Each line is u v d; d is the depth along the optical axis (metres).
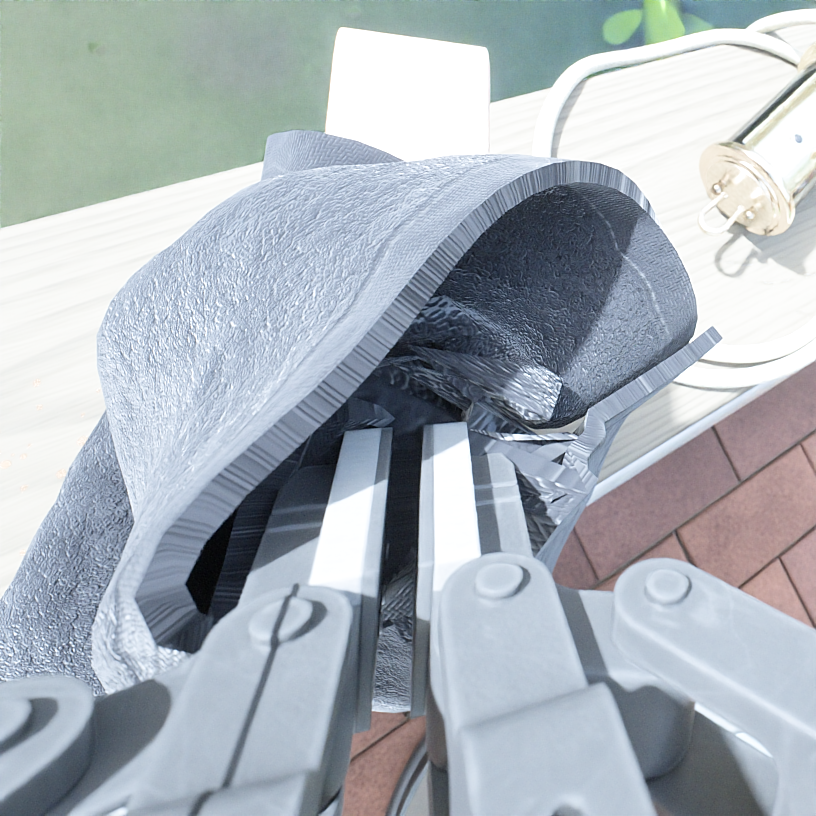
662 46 0.341
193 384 0.105
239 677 0.057
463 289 0.121
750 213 0.283
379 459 0.093
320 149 0.127
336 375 0.080
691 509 0.804
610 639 0.073
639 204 0.132
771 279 0.313
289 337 0.095
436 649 0.069
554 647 0.065
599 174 0.121
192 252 0.111
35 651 0.160
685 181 0.311
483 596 0.069
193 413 0.100
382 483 0.088
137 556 0.071
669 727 0.072
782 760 0.062
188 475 0.087
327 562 0.073
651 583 0.074
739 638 0.070
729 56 0.348
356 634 0.069
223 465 0.072
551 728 0.052
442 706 0.069
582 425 0.128
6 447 0.186
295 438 0.076
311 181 0.111
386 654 0.133
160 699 0.059
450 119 0.144
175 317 0.110
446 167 0.109
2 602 0.158
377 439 0.098
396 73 0.142
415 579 0.092
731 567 0.802
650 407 0.268
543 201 0.129
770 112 0.294
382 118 0.138
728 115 0.334
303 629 0.062
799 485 0.874
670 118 0.319
